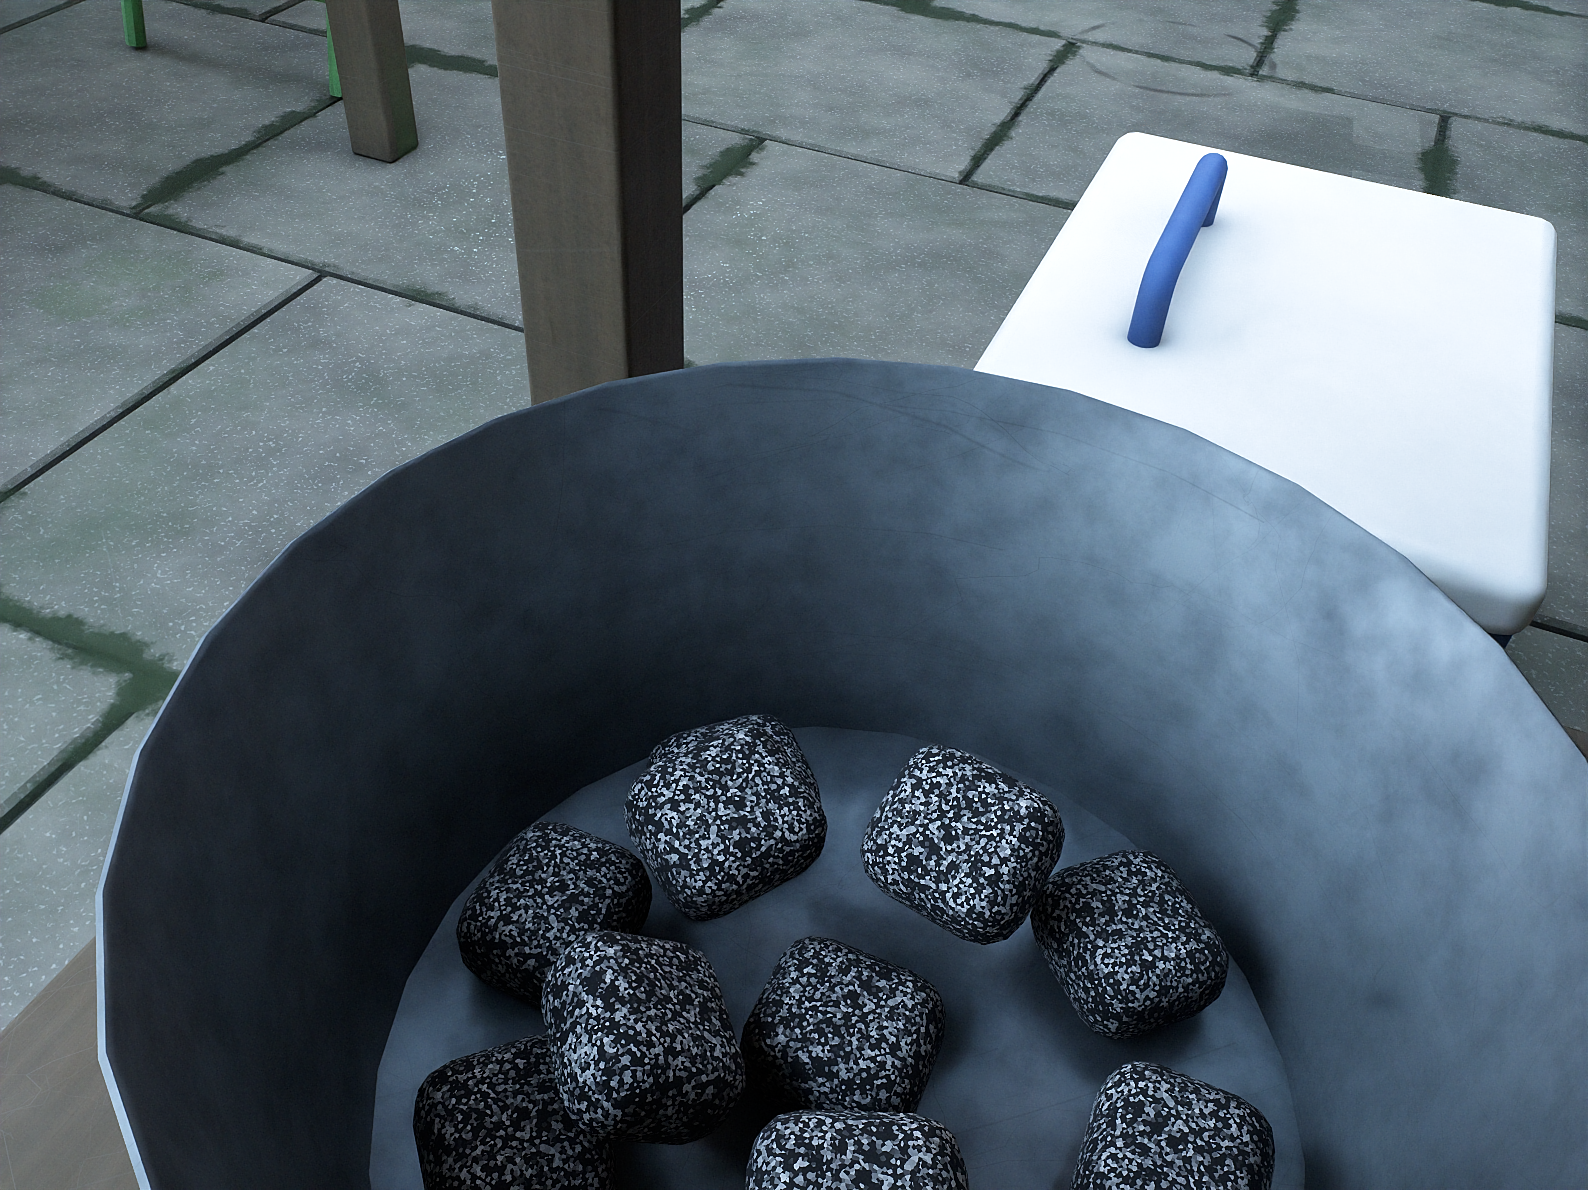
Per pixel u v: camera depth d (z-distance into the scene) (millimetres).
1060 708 423
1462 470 591
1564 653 910
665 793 352
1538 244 753
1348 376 644
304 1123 303
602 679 415
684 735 408
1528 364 659
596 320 477
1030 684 425
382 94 1325
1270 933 379
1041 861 350
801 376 387
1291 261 726
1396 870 334
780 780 359
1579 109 1610
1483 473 590
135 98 1462
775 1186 279
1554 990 274
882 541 415
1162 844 413
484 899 362
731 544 412
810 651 437
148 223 1259
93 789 774
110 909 243
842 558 419
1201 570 377
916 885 352
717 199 1346
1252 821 382
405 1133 345
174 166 1348
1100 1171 316
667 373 377
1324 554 348
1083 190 1395
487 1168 308
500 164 1382
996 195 1378
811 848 357
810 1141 285
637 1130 303
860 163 1420
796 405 391
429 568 357
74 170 1332
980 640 426
